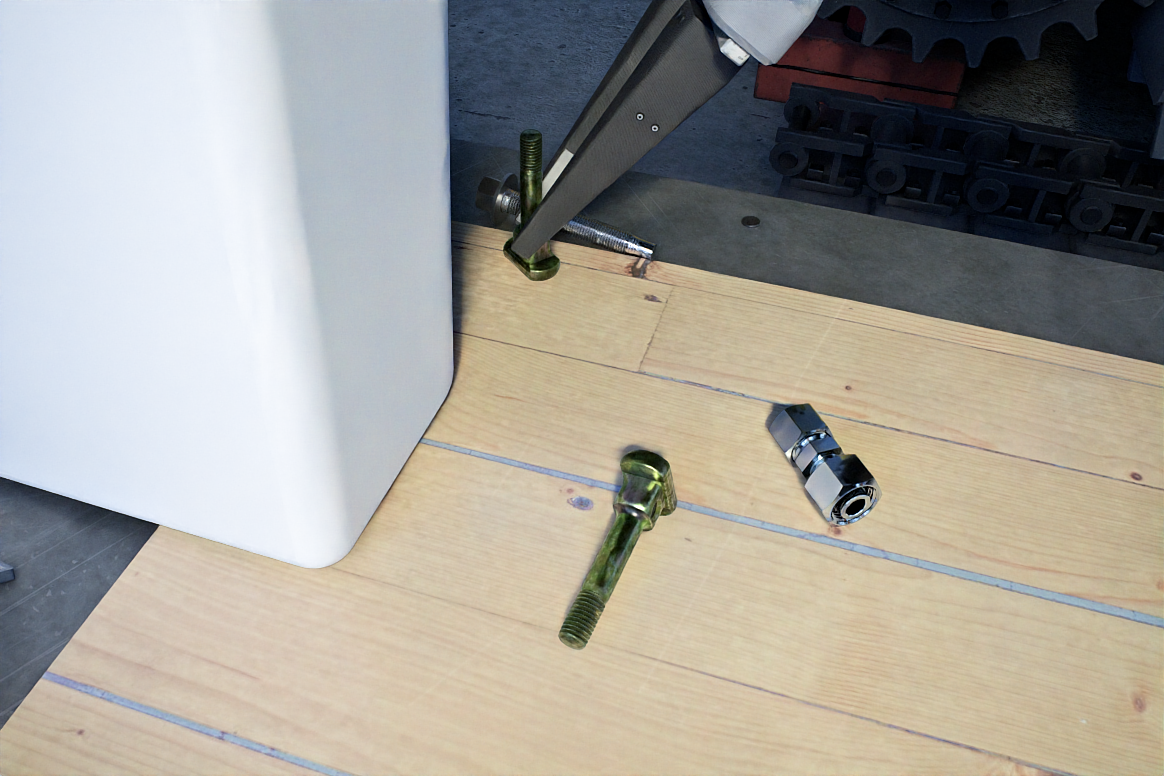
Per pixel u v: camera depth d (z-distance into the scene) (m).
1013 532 0.353
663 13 0.405
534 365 0.412
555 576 0.333
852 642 0.317
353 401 0.297
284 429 0.277
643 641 0.316
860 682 0.307
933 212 1.996
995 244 0.497
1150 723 0.298
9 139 0.232
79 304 0.267
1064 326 0.449
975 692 0.305
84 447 0.317
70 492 0.341
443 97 0.302
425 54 0.280
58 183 0.237
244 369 0.262
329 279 0.260
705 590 0.331
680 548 0.344
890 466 0.376
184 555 0.335
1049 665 0.313
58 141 0.227
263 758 0.282
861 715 0.298
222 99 0.206
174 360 0.270
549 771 0.283
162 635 0.311
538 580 0.332
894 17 1.844
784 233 0.498
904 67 2.358
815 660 0.312
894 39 2.374
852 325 0.439
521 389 0.401
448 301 0.358
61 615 0.319
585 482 0.365
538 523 0.350
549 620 0.320
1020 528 0.355
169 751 0.283
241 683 0.300
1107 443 0.388
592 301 0.446
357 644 0.311
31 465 0.338
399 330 0.318
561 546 0.343
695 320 0.438
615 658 0.311
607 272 0.462
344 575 0.331
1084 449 0.386
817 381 0.410
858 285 0.467
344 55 0.235
